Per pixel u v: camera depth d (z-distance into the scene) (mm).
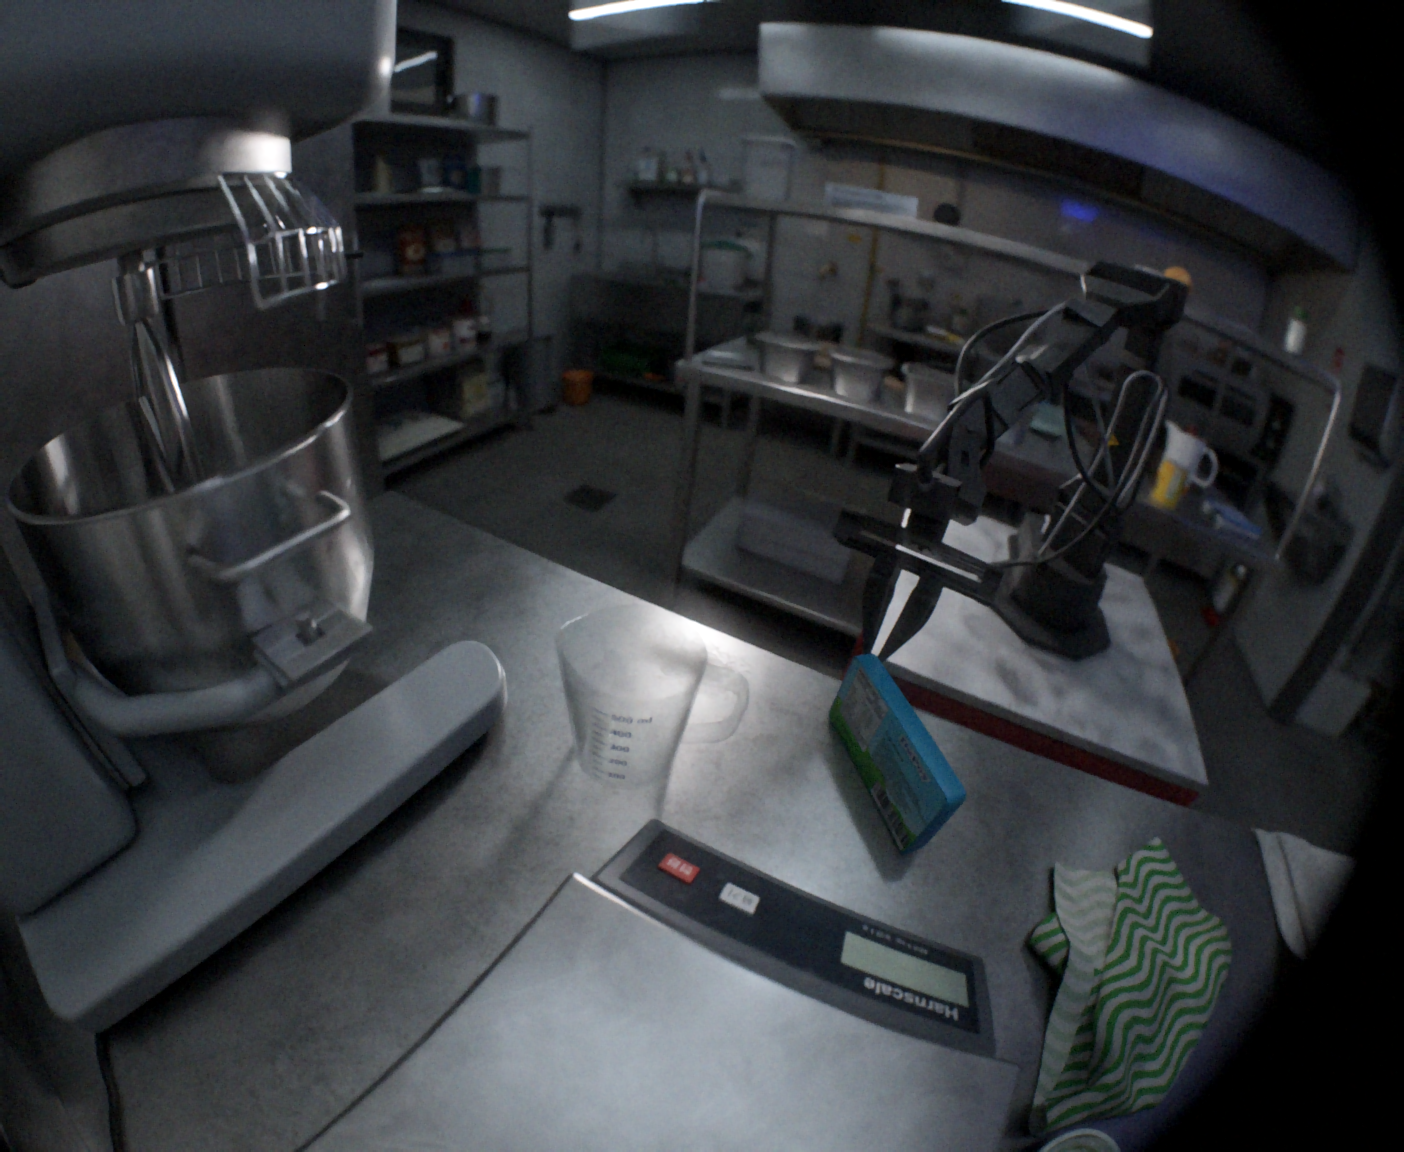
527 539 2320
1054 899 254
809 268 3281
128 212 172
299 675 247
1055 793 335
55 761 199
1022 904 260
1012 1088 108
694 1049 161
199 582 238
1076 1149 84
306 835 288
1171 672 439
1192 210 1485
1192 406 1643
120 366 1181
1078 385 2039
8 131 103
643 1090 146
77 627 232
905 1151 100
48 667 215
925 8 1567
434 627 542
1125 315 339
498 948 277
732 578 1767
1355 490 731
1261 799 799
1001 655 507
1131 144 1249
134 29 117
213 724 237
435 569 629
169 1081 154
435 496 2633
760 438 3393
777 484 2028
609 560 2198
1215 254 1557
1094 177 1825
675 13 2299
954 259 2657
